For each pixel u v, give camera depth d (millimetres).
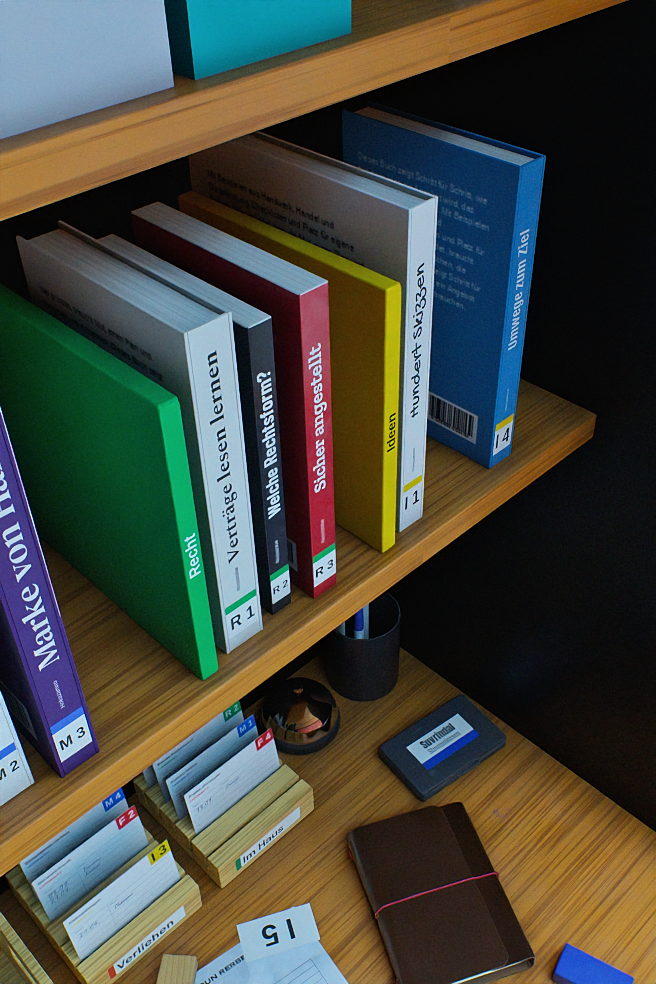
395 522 649
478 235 606
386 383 552
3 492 401
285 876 915
